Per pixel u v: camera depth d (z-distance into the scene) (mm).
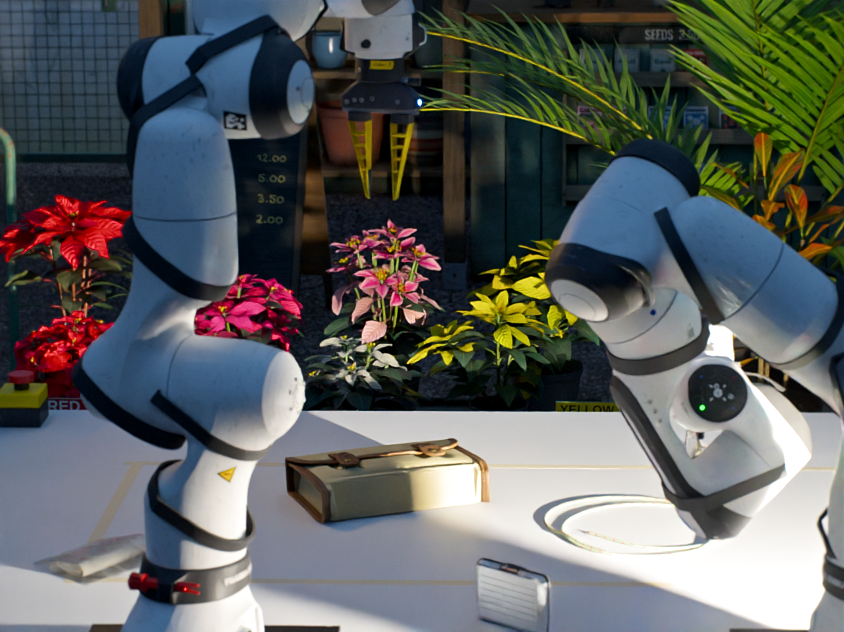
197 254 2544
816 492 3416
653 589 3035
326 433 3721
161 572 2627
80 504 3386
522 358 4366
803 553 3163
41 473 3530
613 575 3086
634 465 3547
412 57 10017
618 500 3387
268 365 2562
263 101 2560
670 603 2985
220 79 2571
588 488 3442
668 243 2510
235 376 2559
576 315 2593
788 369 2571
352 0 2921
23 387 3772
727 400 2781
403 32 3027
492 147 8070
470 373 4345
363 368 4210
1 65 10191
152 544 2640
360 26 3020
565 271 2548
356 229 9082
